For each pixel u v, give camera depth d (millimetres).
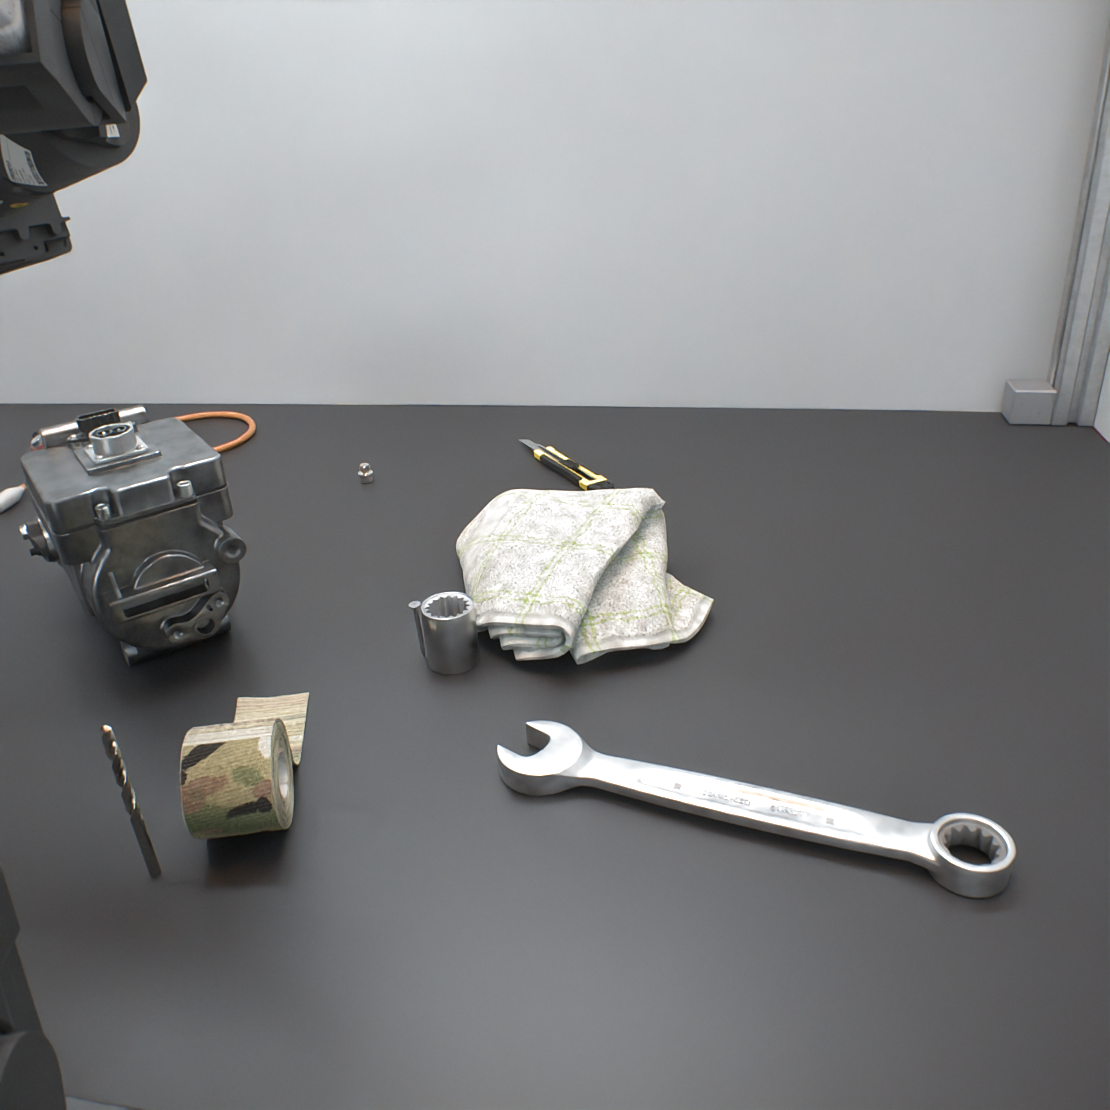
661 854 458
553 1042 372
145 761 541
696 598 646
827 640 613
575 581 602
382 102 933
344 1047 374
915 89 844
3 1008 201
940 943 401
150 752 548
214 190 1006
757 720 545
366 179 972
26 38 308
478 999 391
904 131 861
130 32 382
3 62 305
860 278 930
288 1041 378
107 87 372
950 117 849
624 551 661
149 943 425
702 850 459
